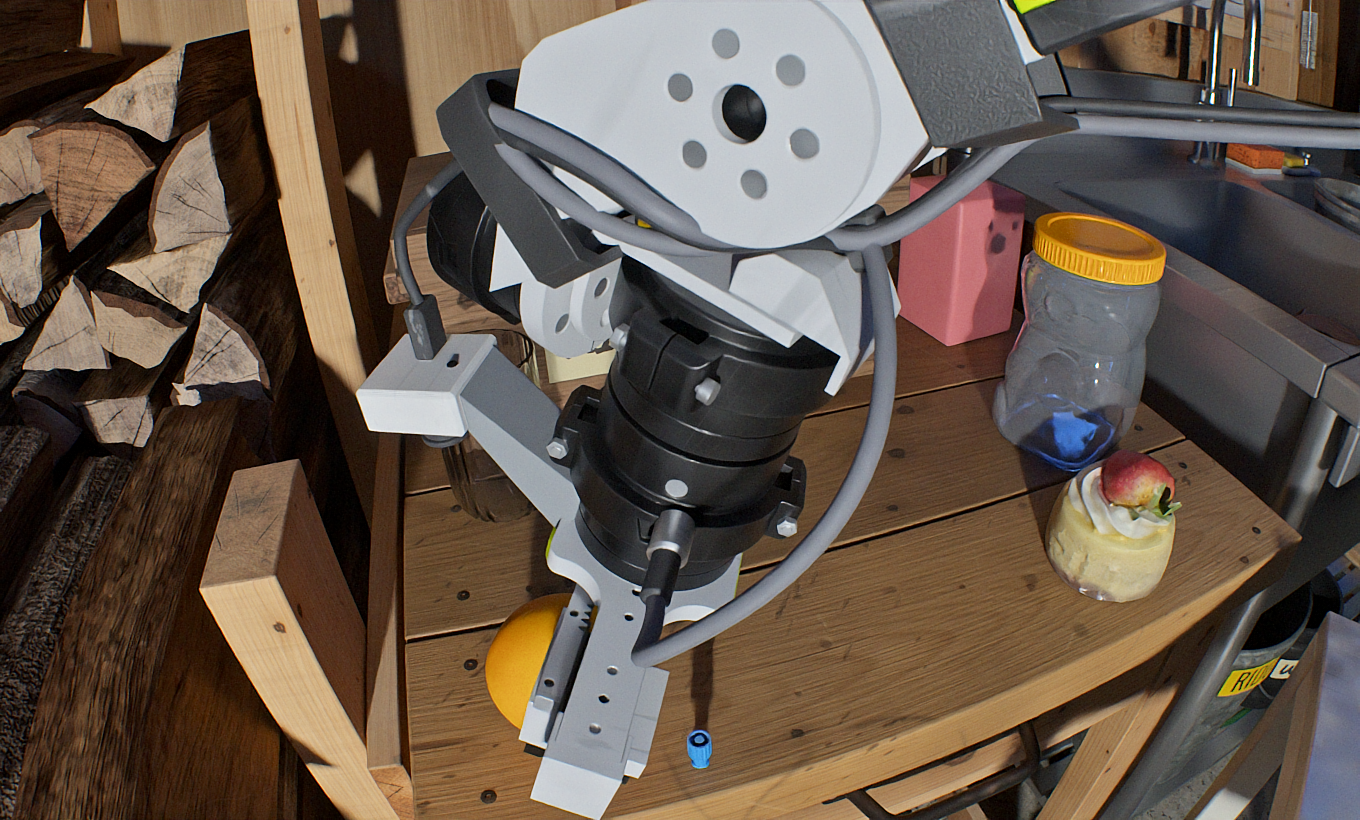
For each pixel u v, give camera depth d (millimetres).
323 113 514
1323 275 742
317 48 499
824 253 179
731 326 178
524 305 205
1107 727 523
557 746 188
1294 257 788
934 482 472
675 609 234
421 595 409
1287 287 812
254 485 332
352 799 358
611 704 203
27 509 345
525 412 241
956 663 348
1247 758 342
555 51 155
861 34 124
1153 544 351
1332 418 426
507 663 298
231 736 287
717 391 177
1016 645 353
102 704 227
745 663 361
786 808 321
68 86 455
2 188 388
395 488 523
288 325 526
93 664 242
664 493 211
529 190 173
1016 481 466
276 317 509
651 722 236
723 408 185
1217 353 577
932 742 328
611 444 216
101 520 377
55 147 340
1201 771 834
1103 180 809
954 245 578
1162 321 643
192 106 395
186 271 427
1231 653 556
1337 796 210
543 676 216
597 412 229
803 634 375
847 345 172
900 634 369
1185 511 422
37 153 335
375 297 902
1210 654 575
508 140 167
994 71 112
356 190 831
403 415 228
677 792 301
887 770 330
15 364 469
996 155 167
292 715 317
